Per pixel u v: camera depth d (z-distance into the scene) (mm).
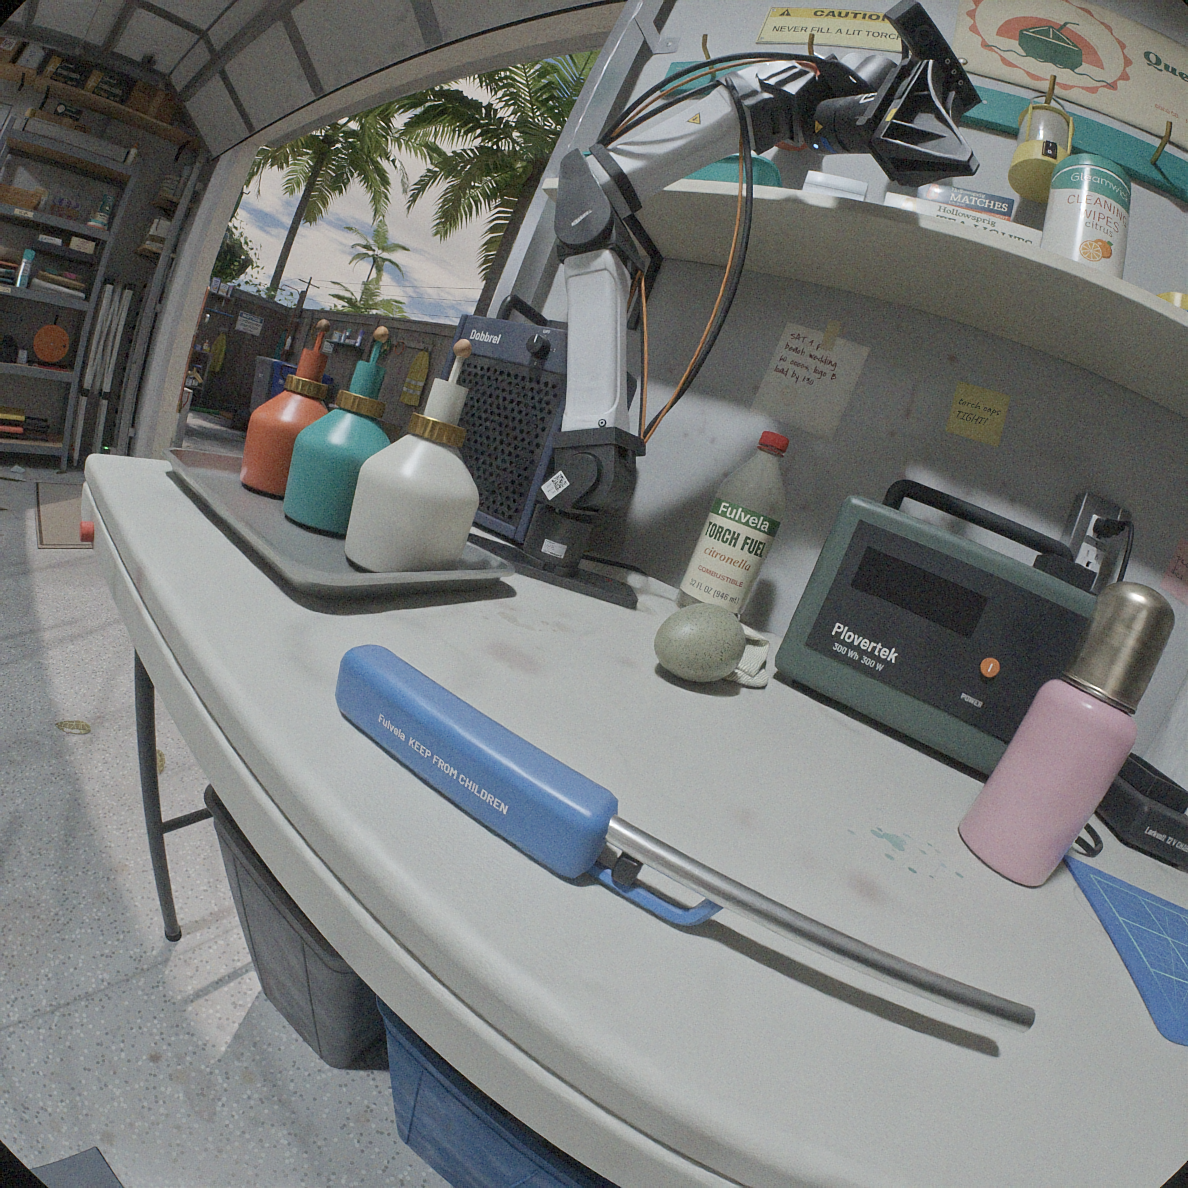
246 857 370
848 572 387
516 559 481
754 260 632
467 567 417
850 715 405
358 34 951
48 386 1856
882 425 603
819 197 449
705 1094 83
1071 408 482
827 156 594
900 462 596
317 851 134
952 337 548
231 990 496
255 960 470
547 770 146
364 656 170
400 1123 378
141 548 225
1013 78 427
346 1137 379
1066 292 366
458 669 248
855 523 385
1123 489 456
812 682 407
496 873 133
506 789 141
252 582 245
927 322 562
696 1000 109
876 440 608
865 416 613
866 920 156
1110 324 362
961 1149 66
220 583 228
